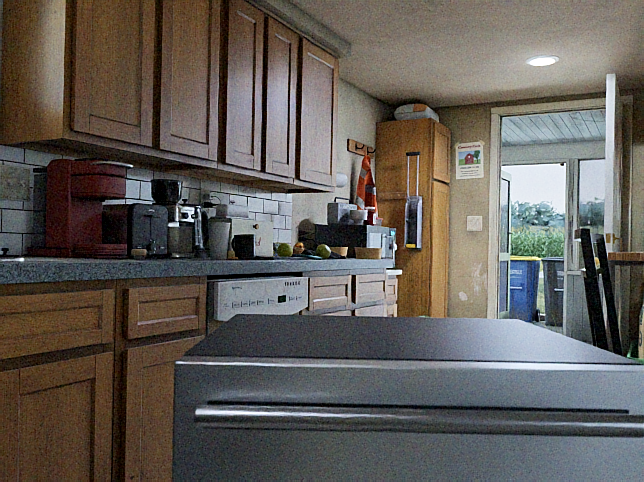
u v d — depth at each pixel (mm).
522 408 757
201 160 2483
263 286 2266
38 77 1964
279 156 2969
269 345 898
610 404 759
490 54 3658
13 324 1414
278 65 2950
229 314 2088
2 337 1390
